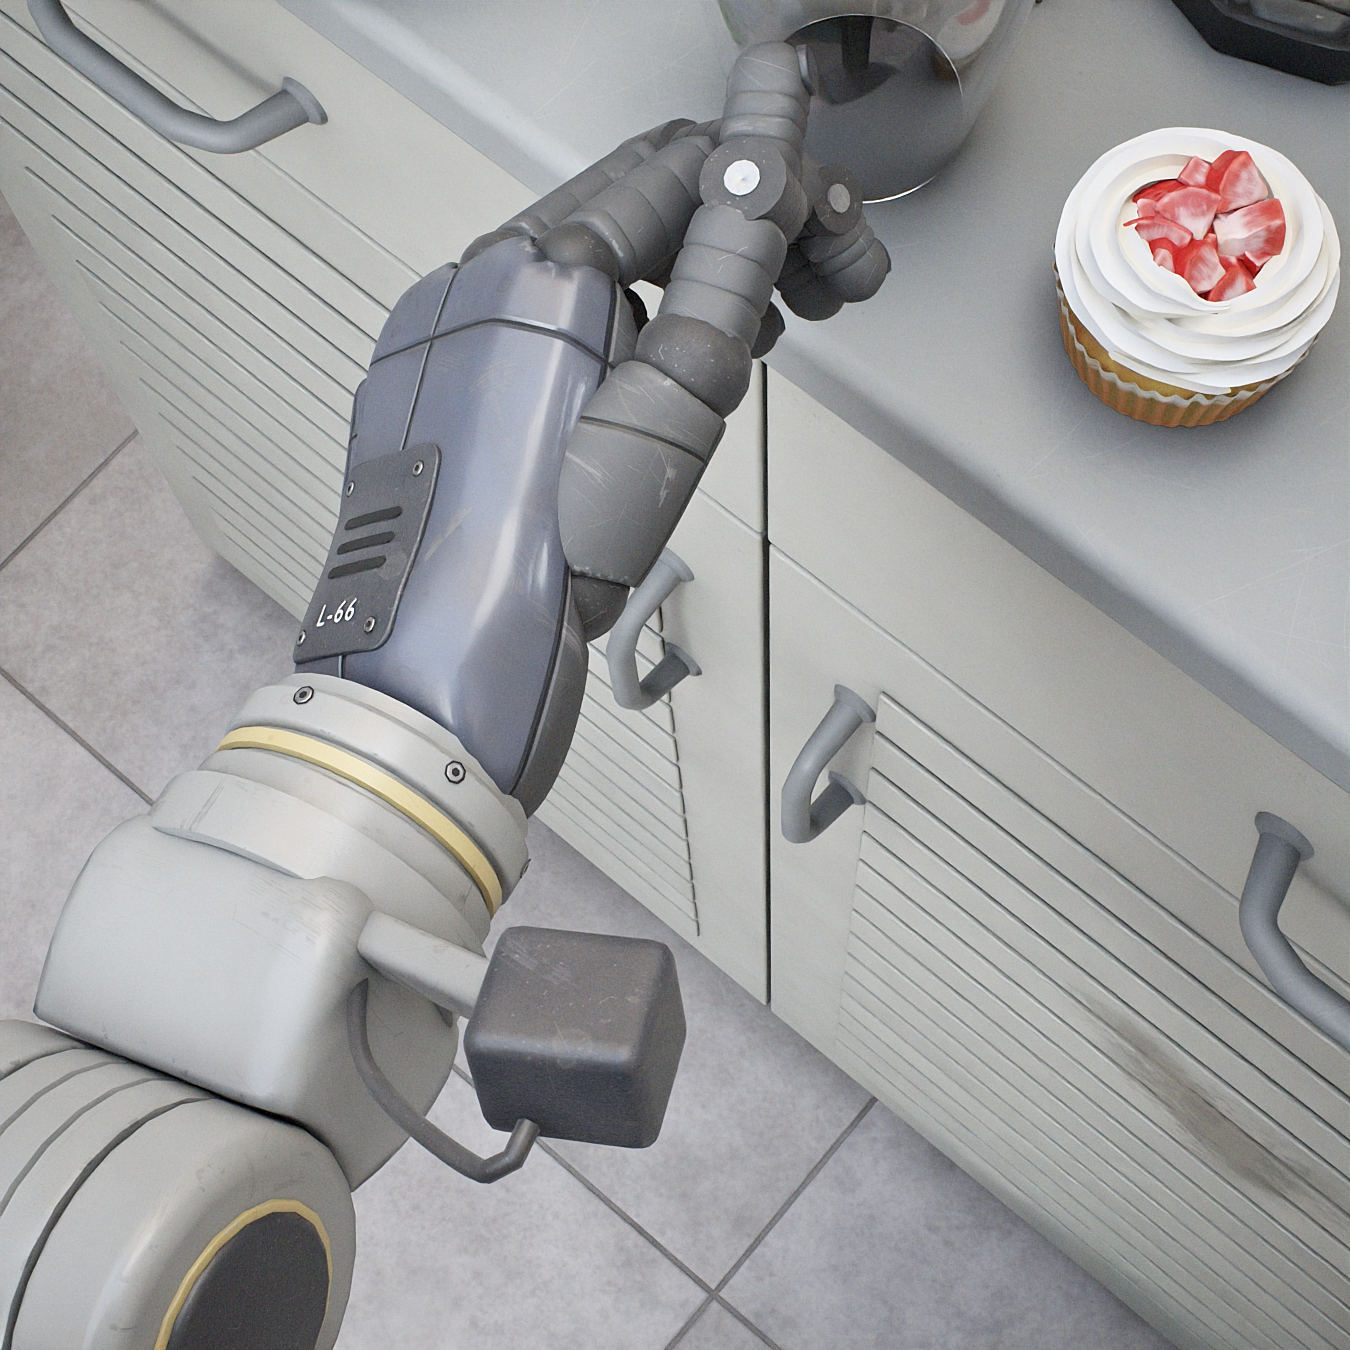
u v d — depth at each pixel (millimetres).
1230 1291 1142
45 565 1614
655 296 671
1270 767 626
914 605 719
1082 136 613
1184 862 731
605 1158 1461
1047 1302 1421
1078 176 609
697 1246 1441
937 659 742
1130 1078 959
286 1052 387
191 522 1545
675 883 1327
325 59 709
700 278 437
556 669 426
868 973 1156
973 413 587
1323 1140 843
